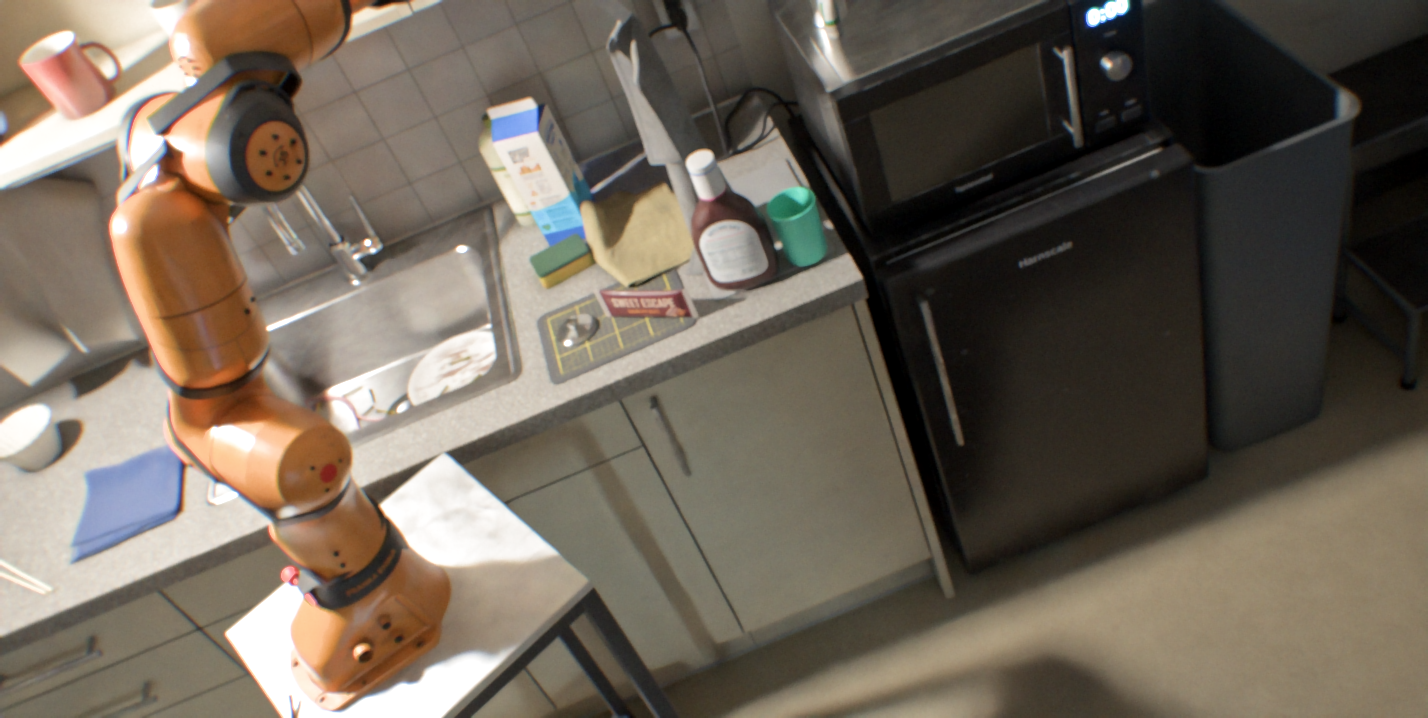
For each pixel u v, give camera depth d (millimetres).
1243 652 2156
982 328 1966
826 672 2383
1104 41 1789
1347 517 2278
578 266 2001
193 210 1174
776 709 2359
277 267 2228
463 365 2198
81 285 2080
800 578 2258
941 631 2370
